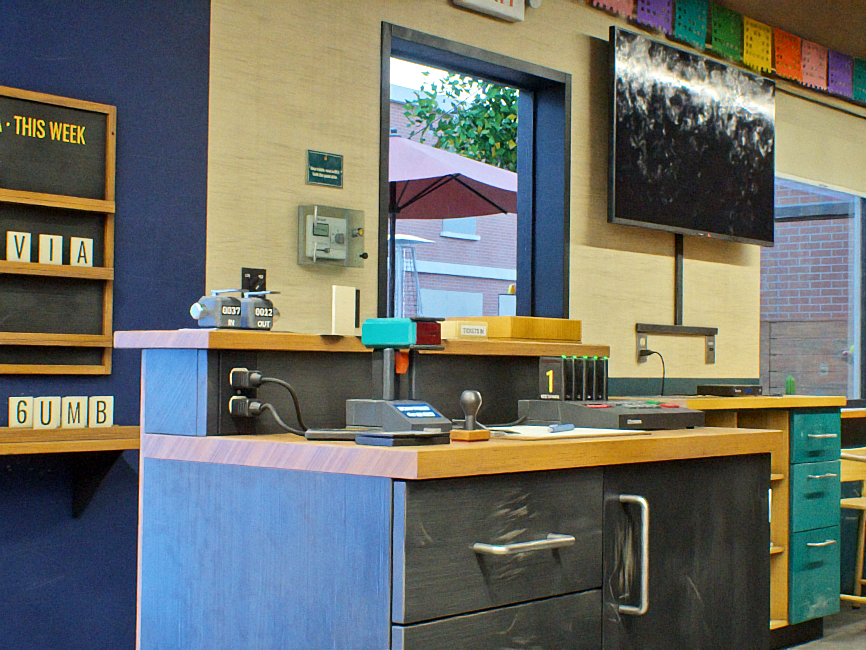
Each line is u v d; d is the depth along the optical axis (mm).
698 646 2249
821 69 6542
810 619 5643
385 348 1998
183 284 3776
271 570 1873
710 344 5852
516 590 1894
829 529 5779
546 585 1944
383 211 4361
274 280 4024
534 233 5162
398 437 1785
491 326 2525
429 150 8728
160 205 3721
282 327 4046
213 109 3860
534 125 5172
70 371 3477
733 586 2335
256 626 1889
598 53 5264
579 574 2004
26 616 3406
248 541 1904
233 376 1990
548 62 5026
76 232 3506
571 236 5123
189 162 3795
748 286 6113
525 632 1908
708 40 5874
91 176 3541
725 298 5962
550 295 5108
